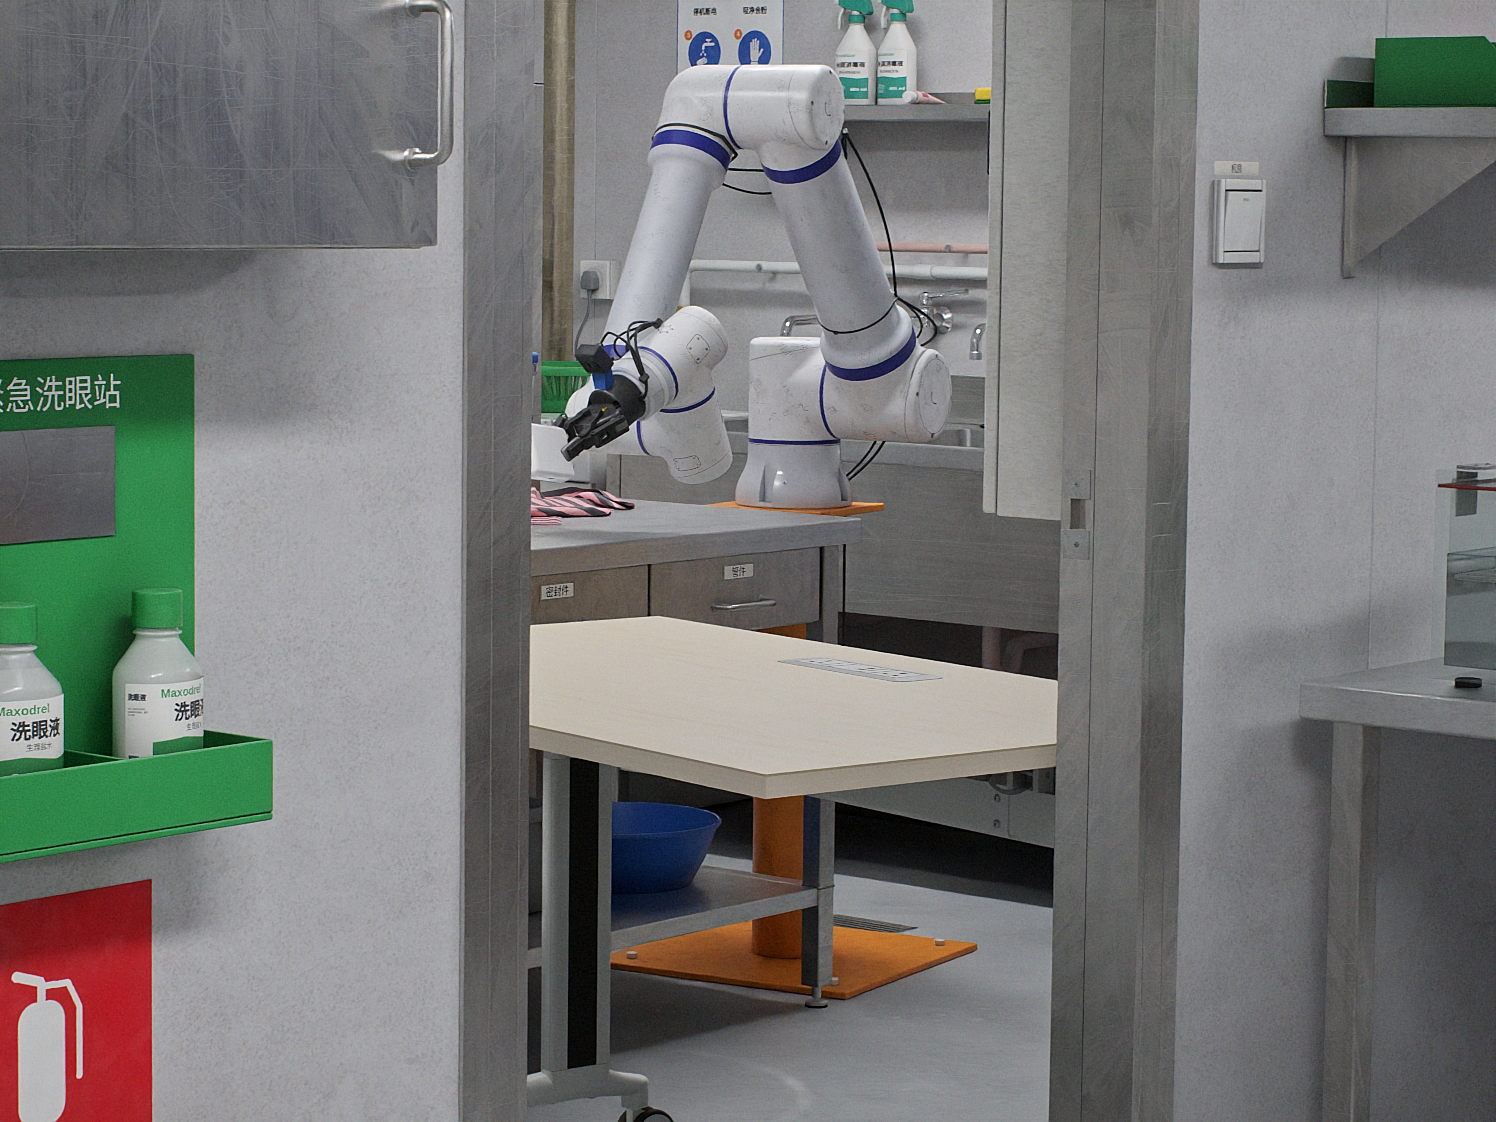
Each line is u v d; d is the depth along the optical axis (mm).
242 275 2856
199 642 2849
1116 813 3859
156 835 2709
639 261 5932
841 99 6023
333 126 2683
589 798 5065
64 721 2745
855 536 6123
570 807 5047
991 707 4343
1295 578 4054
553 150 8540
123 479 2772
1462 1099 4423
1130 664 3836
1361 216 4073
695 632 5038
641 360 5664
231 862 2890
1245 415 3954
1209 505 3913
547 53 8511
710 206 8288
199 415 2833
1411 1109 4331
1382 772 4226
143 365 2779
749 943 6648
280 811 2926
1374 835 4005
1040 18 4009
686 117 6010
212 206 2600
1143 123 3784
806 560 6077
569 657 4754
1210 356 3895
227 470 2858
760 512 6213
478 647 3075
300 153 2660
